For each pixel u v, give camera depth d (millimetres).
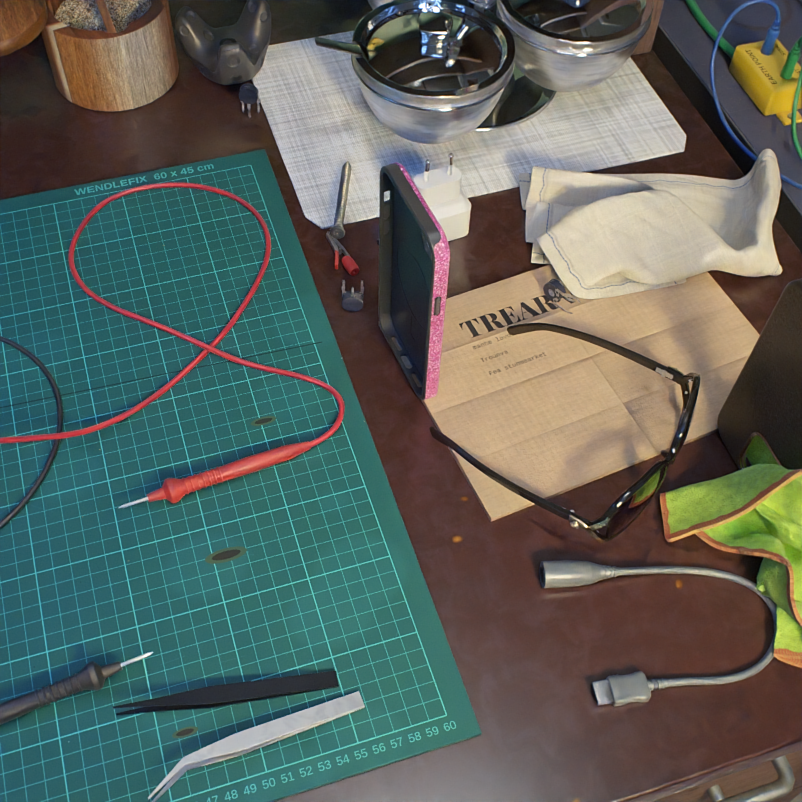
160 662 586
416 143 840
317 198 801
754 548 614
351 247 775
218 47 872
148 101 858
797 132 864
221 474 645
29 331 718
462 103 755
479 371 707
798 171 837
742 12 957
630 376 709
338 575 620
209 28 878
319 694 578
